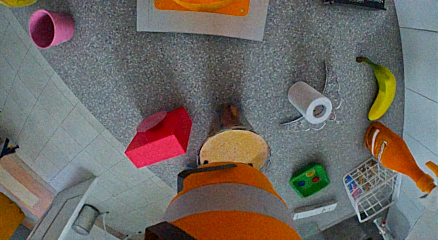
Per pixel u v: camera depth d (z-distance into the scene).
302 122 0.329
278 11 0.231
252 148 0.221
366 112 0.324
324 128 0.339
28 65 1.020
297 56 0.266
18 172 1.659
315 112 0.251
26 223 2.548
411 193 0.396
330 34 0.247
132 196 1.810
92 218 1.839
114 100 0.291
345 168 0.408
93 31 0.229
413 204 0.396
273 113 0.317
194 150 0.351
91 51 0.245
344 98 0.306
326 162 0.390
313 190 0.417
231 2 0.196
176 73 0.274
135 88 0.282
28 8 0.190
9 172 1.670
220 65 0.271
